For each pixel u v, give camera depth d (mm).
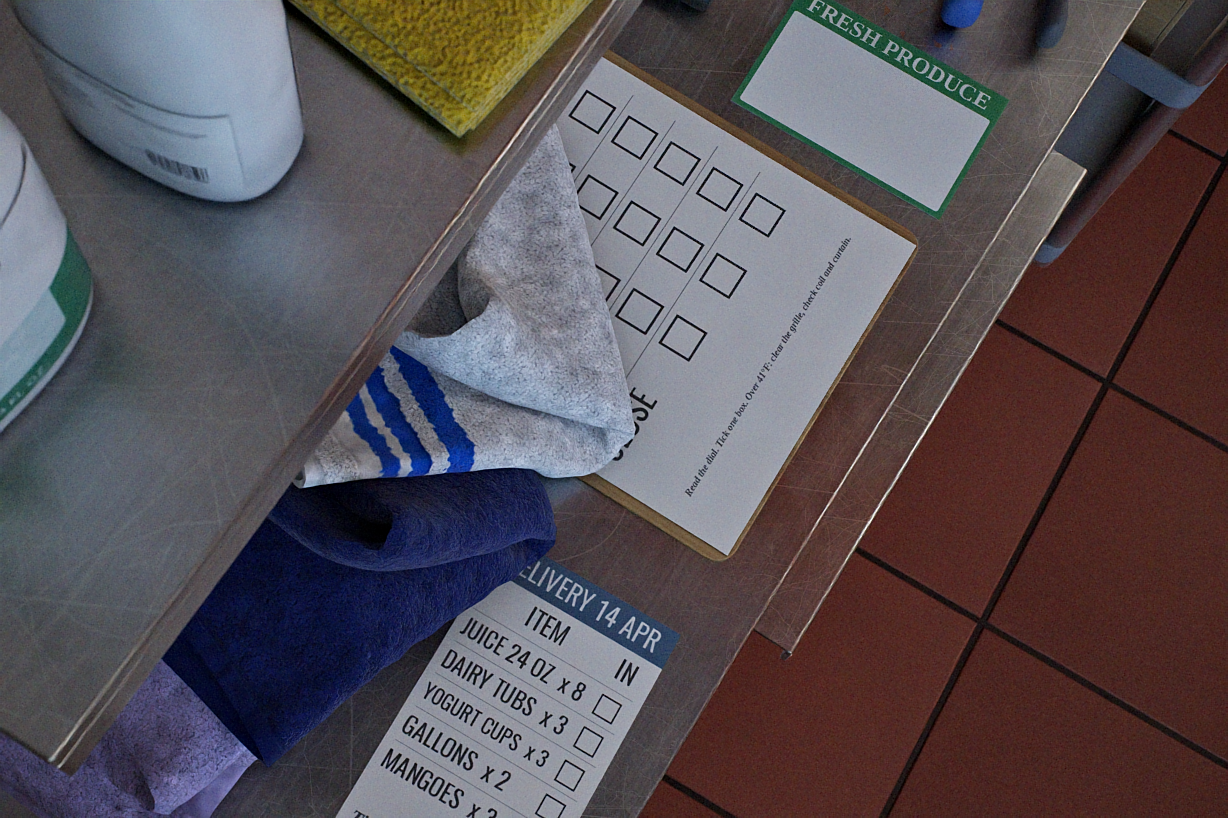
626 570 970
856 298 1025
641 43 1063
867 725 1859
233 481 557
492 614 956
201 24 490
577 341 954
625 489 980
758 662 1868
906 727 1862
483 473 925
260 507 574
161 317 570
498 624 955
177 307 572
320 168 590
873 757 1850
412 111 599
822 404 1005
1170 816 1861
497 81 588
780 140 1053
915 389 1069
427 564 879
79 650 538
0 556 544
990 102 1071
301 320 574
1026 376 1987
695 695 954
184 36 491
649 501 979
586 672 952
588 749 940
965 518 1933
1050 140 1069
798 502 990
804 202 1039
